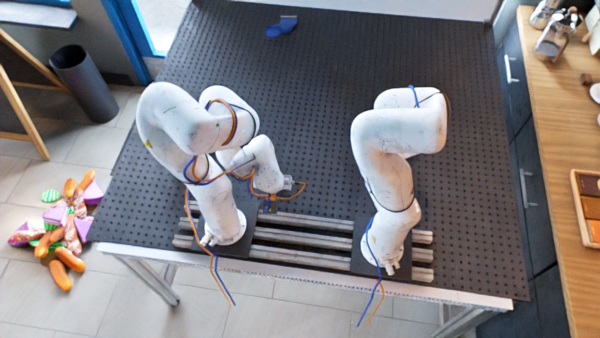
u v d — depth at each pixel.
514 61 1.886
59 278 2.148
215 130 0.790
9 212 2.396
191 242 1.295
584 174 1.429
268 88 1.664
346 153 1.498
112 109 2.694
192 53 1.770
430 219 1.360
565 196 1.406
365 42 1.795
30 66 2.430
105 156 2.590
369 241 1.215
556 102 1.617
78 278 2.193
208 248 1.263
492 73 1.692
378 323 2.059
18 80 2.650
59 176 2.518
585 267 1.280
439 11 1.842
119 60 2.700
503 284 1.249
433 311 2.087
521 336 1.497
